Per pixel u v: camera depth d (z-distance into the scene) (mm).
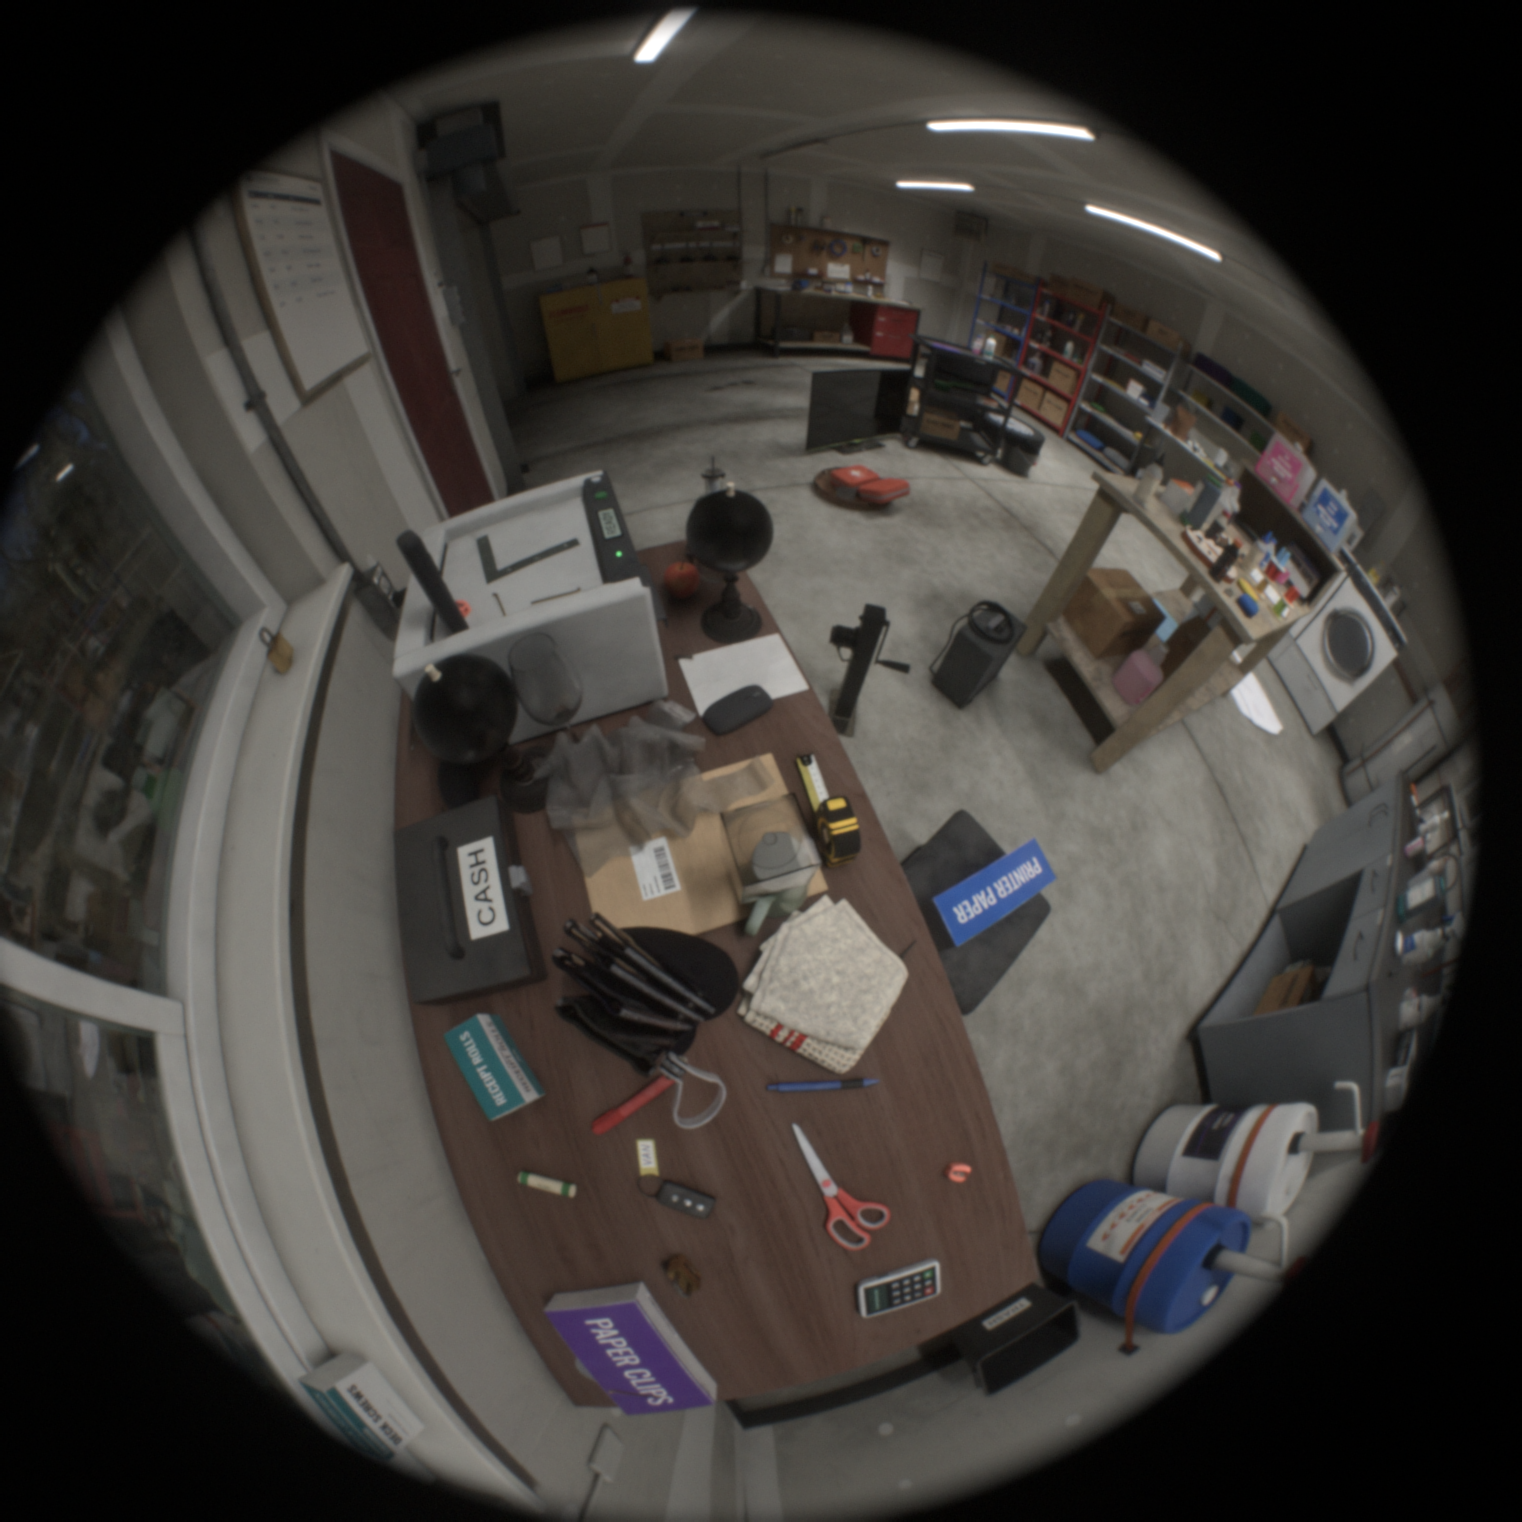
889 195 2172
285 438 377
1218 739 1535
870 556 2023
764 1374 251
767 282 3357
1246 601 679
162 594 3174
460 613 514
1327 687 1290
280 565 466
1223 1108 581
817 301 3625
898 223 2555
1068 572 1323
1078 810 1406
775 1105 466
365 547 672
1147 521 880
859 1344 271
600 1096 472
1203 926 1136
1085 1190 740
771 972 501
